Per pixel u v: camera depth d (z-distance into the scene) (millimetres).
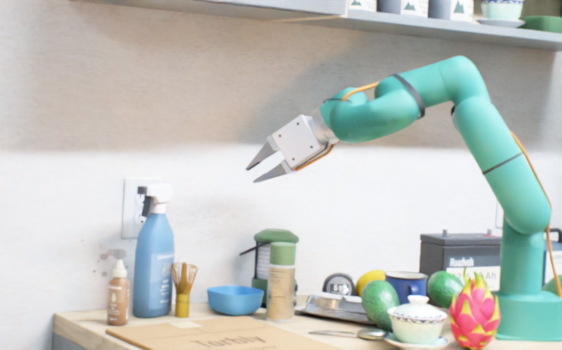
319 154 2149
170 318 2052
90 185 2089
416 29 2307
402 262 2550
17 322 2018
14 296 2013
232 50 2256
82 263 2087
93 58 2079
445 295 2218
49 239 2046
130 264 2145
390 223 2523
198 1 1918
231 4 1952
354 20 2155
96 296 2107
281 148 2136
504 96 2715
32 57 2010
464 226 2658
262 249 2207
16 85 1995
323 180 2406
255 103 2294
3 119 1984
